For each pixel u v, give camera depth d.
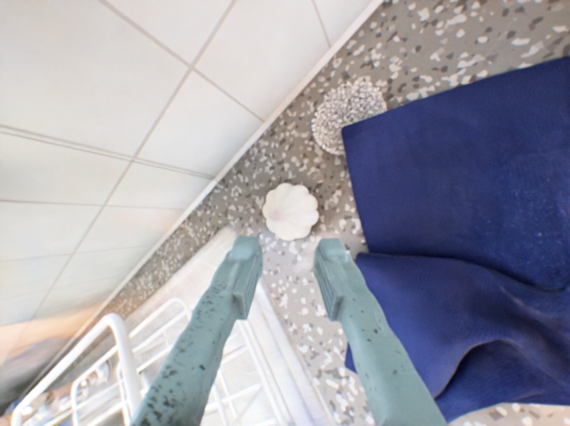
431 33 0.160
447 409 0.125
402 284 0.139
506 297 0.116
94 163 0.168
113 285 0.365
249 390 0.197
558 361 0.102
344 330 0.094
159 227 0.293
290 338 0.201
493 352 0.126
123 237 0.268
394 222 0.162
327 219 0.192
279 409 0.181
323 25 0.174
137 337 0.339
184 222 0.301
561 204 0.105
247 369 0.231
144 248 0.318
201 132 0.198
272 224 0.180
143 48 0.126
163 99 0.156
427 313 0.126
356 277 0.106
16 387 0.560
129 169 0.190
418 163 0.157
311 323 0.193
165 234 0.315
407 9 0.170
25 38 0.100
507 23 0.138
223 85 0.172
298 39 0.173
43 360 0.496
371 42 0.183
